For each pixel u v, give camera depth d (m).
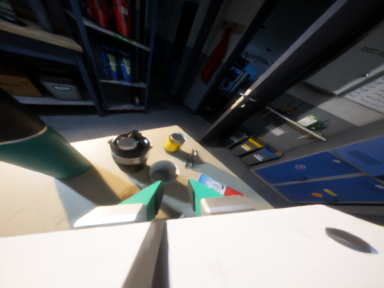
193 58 1.727
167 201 0.272
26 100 0.834
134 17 0.960
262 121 1.577
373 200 0.906
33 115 0.117
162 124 1.661
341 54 0.939
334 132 1.154
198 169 0.395
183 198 0.294
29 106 1.013
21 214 0.173
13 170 0.207
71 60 0.746
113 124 1.260
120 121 1.344
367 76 0.835
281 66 0.657
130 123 1.389
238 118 1.524
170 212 0.257
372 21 0.795
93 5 0.661
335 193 1.055
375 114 0.949
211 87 1.884
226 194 0.358
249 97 0.843
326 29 0.546
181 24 2.750
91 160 0.275
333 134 1.164
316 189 1.147
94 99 1.055
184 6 2.509
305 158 1.098
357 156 0.837
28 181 0.203
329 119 1.064
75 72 1.056
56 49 0.671
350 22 0.642
